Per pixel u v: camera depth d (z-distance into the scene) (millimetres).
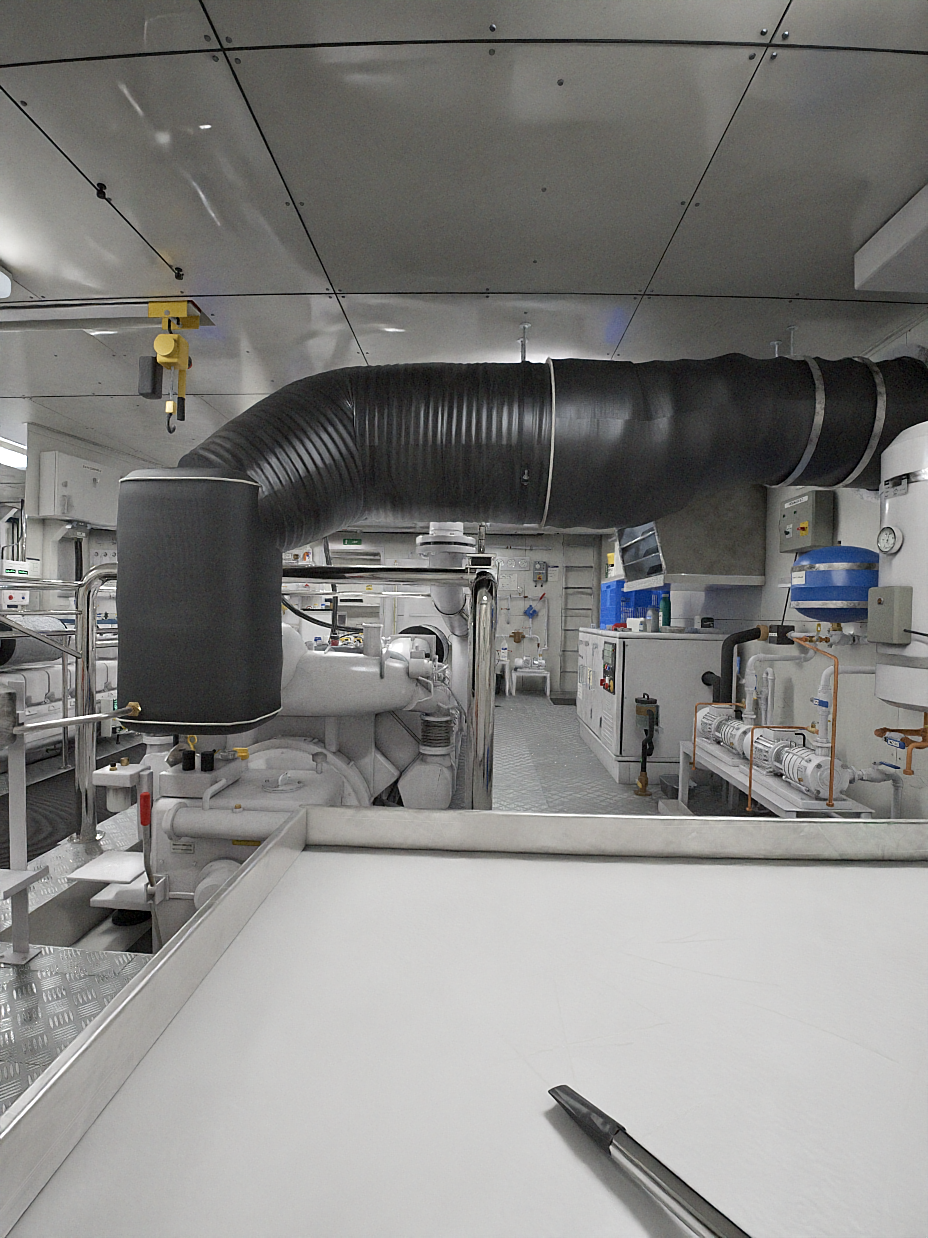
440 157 1382
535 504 2121
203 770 2024
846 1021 159
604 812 2969
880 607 1570
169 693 1723
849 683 2426
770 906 227
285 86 1185
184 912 1964
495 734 4880
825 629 2612
